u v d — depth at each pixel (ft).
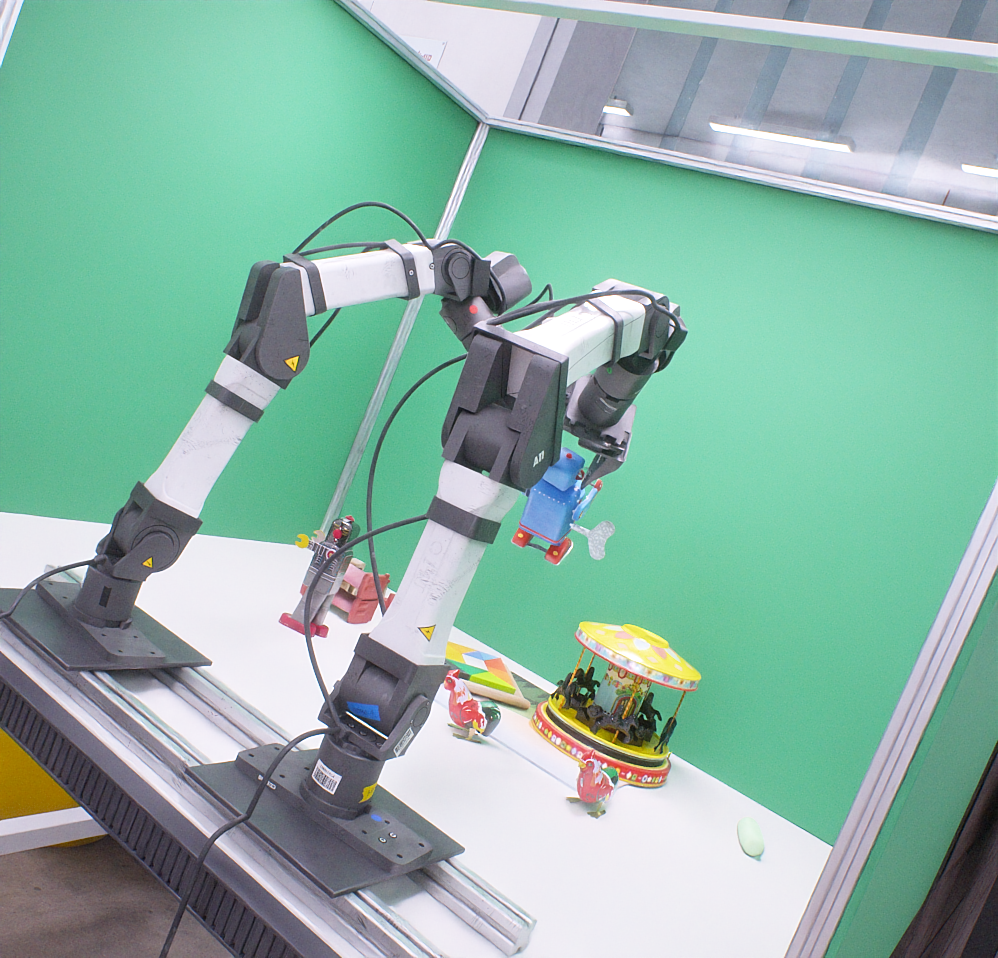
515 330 6.418
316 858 2.695
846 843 1.944
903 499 5.021
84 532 5.201
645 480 5.786
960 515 4.871
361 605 5.474
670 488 5.696
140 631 3.812
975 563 1.907
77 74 4.500
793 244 5.516
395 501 6.737
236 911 2.617
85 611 3.600
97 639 3.487
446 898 2.946
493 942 2.845
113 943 6.112
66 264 4.787
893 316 5.175
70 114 4.541
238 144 5.306
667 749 4.929
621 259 6.079
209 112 5.100
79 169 4.668
